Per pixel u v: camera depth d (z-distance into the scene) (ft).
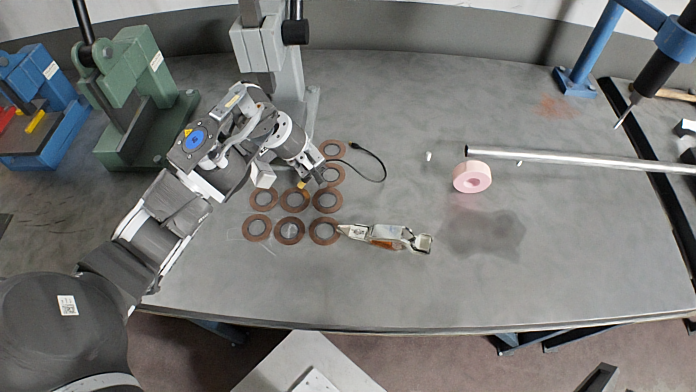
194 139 1.235
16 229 1.878
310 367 2.625
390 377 3.921
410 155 2.188
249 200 2.001
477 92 2.542
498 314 1.627
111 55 1.603
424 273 1.760
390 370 3.969
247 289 1.712
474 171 1.844
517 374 3.866
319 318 1.635
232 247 1.842
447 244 1.849
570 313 1.607
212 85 2.614
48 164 2.091
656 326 4.046
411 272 1.764
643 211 1.944
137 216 1.179
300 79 2.224
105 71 1.598
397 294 1.701
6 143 2.019
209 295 1.688
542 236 1.863
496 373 3.892
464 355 4.041
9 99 1.955
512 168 2.135
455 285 1.720
